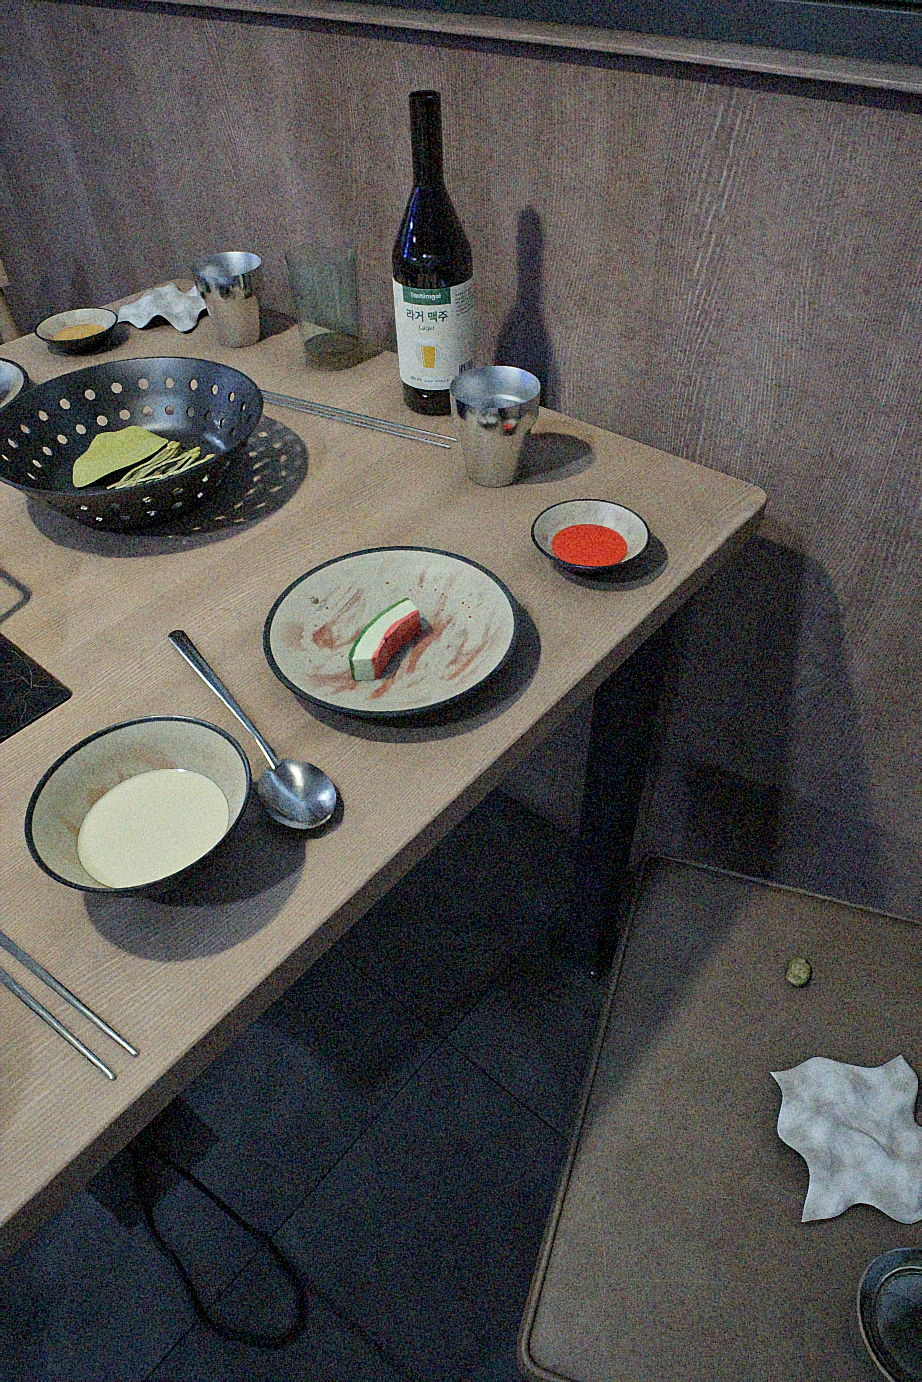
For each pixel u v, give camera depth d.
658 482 0.731
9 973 0.434
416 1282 0.955
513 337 0.892
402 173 0.865
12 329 1.277
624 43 0.651
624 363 0.824
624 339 0.809
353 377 0.878
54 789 0.462
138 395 0.779
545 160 0.758
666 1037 0.689
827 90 0.592
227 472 0.698
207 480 0.671
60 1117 0.385
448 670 0.567
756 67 0.597
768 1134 0.637
